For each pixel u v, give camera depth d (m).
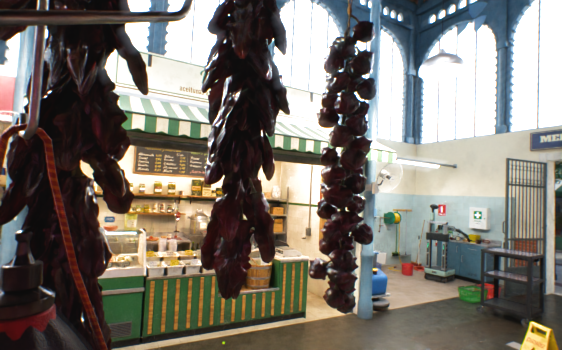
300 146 3.683
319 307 5.175
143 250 3.761
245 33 0.452
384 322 4.656
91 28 0.373
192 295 3.890
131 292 3.556
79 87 0.349
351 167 0.565
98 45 0.361
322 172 0.594
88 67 0.355
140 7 6.144
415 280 7.228
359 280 4.945
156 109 3.138
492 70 8.039
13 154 0.353
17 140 0.358
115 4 0.416
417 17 9.886
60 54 0.366
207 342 3.775
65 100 0.370
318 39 8.186
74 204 0.368
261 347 3.717
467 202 8.006
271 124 0.455
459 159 8.359
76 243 0.375
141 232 4.015
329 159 0.606
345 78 0.571
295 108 4.470
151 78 3.565
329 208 0.599
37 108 0.225
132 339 3.607
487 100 8.083
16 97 2.834
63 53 0.366
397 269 8.312
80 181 0.378
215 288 4.030
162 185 6.046
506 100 7.604
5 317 0.217
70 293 0.361
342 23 8.437
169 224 6.093
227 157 0.490
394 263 8.995
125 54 0.427
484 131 8.112
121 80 3.409
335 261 0.564
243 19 0.474
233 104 0.476
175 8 6.468
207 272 4.037
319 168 6.022
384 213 8.826
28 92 0.385
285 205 7.011
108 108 0.389
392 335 4.217
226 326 4.143
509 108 7.536
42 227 0.381
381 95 9.239
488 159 7.730
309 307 5.153
